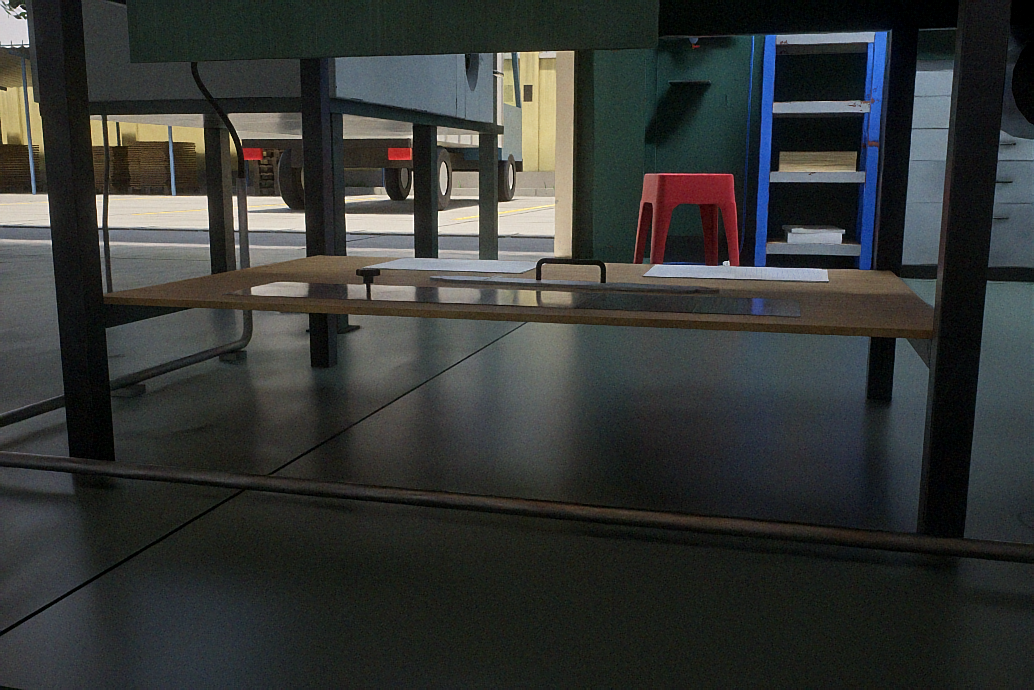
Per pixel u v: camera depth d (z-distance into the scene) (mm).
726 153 4981
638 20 1209
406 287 1683
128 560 1204
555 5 1231
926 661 961
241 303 1505
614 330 2946
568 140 5086
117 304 1600
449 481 1513
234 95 2804
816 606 1081
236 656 967
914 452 1675
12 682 917
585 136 5149
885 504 1413
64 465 1480
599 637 1008
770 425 1850
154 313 1696
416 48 1287
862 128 4741
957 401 1215
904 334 1264
